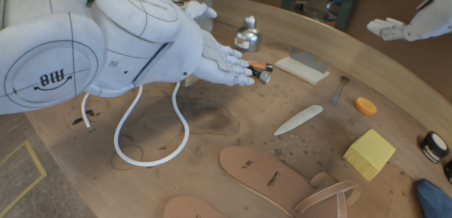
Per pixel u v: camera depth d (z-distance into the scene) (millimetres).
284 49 500
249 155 304
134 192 286
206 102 371
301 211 259
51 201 1315
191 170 301
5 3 62
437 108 327
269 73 428
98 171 302
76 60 104
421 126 387
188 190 287
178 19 139
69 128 349
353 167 311
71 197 1327
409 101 380
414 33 113
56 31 75
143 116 355
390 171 312
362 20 367
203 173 299
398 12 274
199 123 345
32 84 99
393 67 355
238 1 493
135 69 163
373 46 402
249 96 382
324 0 2708
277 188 280
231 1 506
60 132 346
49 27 71
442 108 316
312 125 351
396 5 262
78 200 1317
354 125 359
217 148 320
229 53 303
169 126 342
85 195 284
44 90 111
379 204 282
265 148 321
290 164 309
